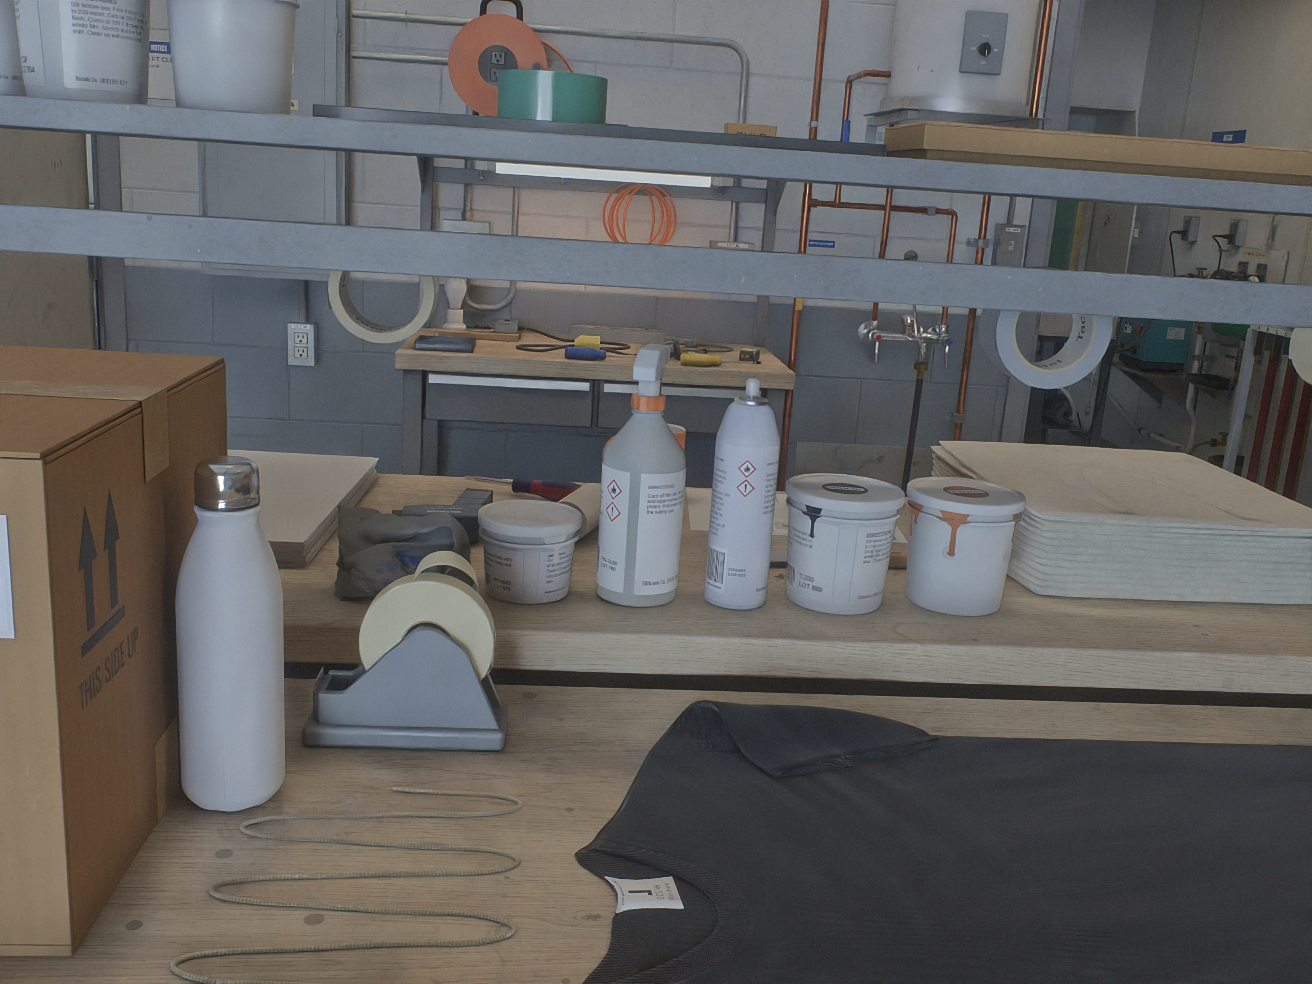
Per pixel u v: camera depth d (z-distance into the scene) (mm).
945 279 1120
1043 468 1603
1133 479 1570
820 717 1052
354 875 811
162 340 3340
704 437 3523
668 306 3421
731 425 1223
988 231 3437
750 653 1187
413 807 906
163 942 733
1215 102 5789
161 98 3185
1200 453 5783
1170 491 1516
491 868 828
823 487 1281
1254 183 1113
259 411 3408
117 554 758
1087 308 1137
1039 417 6344
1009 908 819
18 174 2789
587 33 3198
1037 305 1133
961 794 973
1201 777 1032
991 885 846
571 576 1330
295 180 3165
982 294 1127
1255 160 1178
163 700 863
